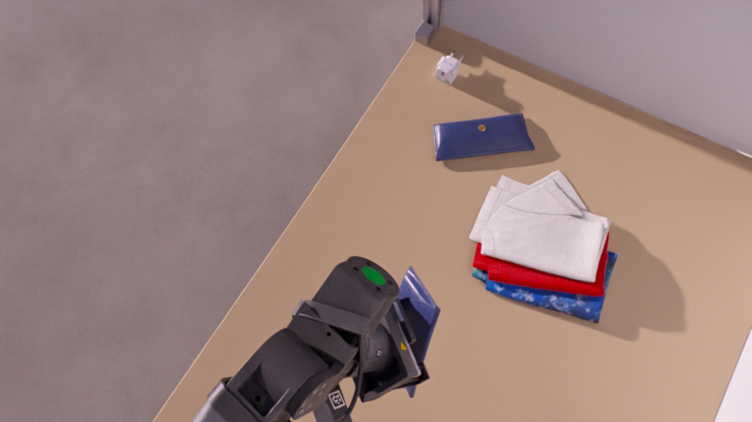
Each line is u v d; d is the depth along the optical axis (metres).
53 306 1.914
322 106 2.115
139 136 2.114
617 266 1.067
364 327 0.599
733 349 1.008
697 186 1.111
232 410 0.563
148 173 2.061
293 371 0.568
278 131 2.089
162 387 1.804
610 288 1.054
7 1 2.358
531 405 0.994
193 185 2.035
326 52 2.194
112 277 1.936
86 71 2.224
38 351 1.866
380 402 1.009
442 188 1.139
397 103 1.211
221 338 1.063
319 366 0.578
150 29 2.275
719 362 1.002
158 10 2.304
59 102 2.183
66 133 2.135
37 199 2.050
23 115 2.172
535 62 1.219
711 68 1.010
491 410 0.995
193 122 2.122
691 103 1.094
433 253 1.095
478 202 1.125
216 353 1.055
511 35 1.192
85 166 2.084
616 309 1.041
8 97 2.202
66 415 1.794
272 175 2.030
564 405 0.991
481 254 1.078
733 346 1.010
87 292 1.923
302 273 1.096
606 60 1.115
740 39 0.939
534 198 1.107
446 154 1.150
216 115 2.127
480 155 1.150
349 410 0.648
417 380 0.800
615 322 1.033
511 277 1.047
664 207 1.100
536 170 1.141
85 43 2.269
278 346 0.578
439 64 1.196
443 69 1.191
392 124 1.195
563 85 1.202
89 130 2.134
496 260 1.066
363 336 0.604
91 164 2.086
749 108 1.038
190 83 2.180
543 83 1.207
